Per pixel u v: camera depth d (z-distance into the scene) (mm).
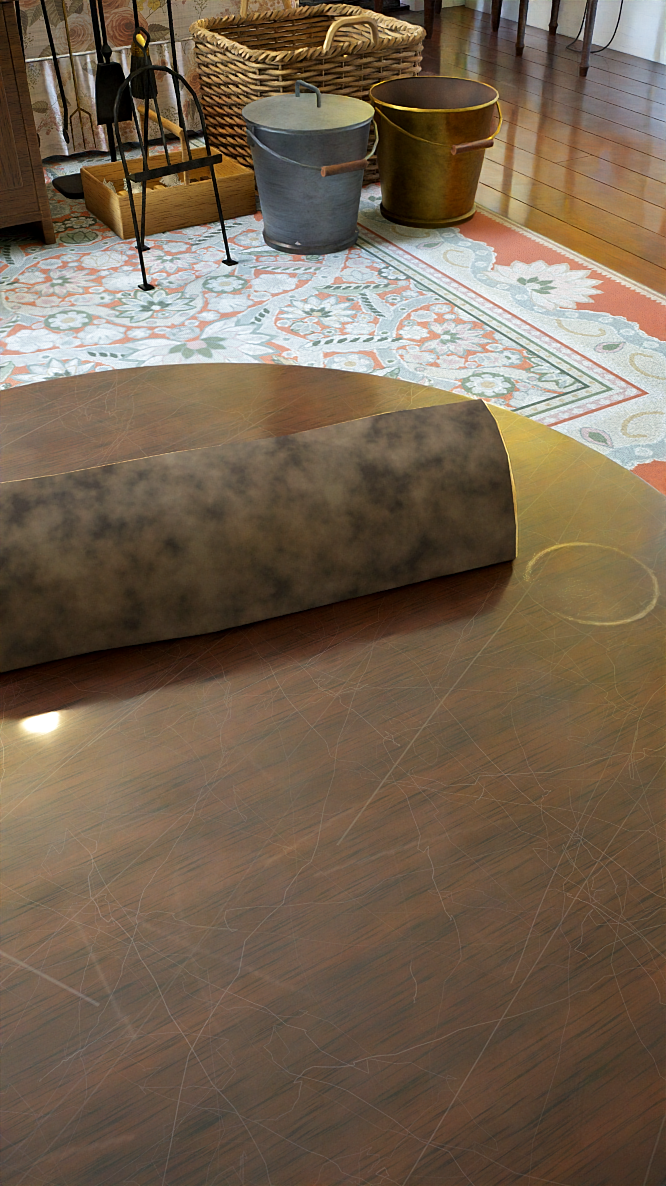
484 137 2064
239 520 462
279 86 2098
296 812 394
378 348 1719
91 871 374
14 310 1832
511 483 497
